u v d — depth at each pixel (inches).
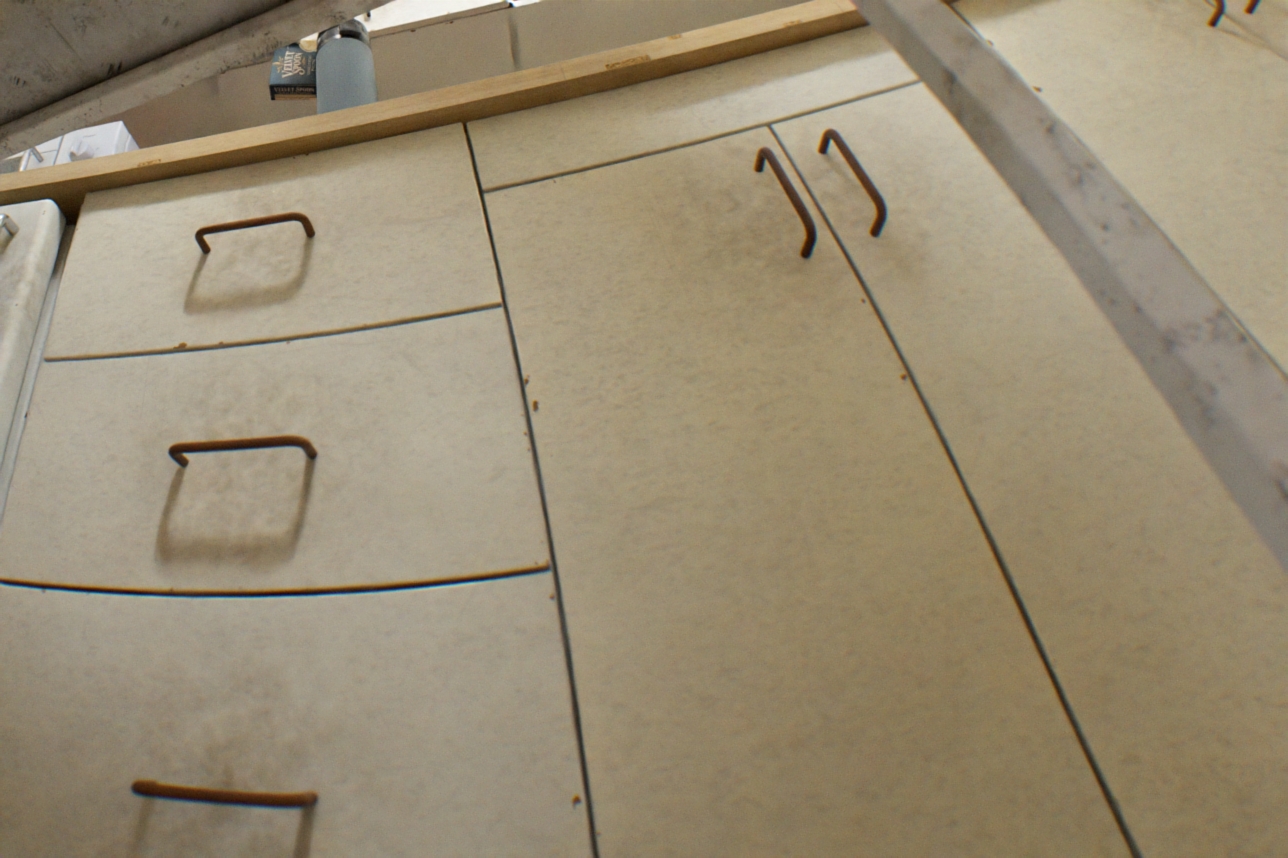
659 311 20.44
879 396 15.53
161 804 13.05
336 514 18.66
